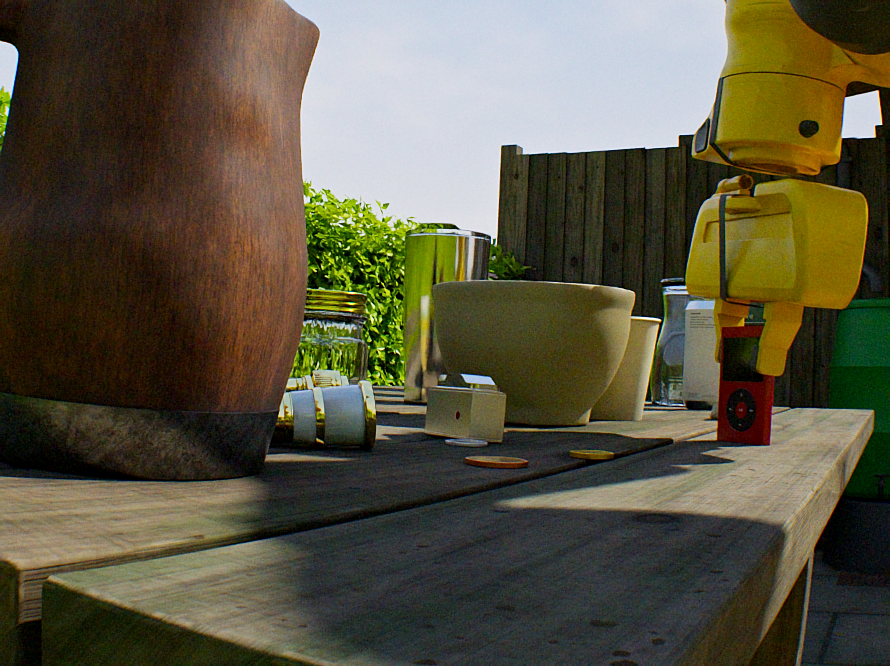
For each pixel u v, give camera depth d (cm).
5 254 29.3
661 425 75.3
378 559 20.7
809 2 49.5
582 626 15.7
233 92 32.1
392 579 18.8
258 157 32.4
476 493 34.2
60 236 28.9
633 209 443.1
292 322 33.5
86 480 27.9
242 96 32.4
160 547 20.2
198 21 31.8
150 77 30.8
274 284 31.9
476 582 18.9
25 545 18.2
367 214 330.4
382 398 101.2
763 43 58.9
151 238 29.2
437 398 55.7
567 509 29.5
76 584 16.0
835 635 238.7
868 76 58.3
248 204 31.5
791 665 98.1
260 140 32.7
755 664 100.3
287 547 21.3
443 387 55.6
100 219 29.1
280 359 33.0
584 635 15.1
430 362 92.2
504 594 18.0
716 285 63.6
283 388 34.2
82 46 31.1
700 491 34.6
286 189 33.6
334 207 326.1
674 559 21.7
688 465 44.3
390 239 364.5
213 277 29.9
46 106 31.0
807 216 51.3
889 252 380.8
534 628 15.5
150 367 28.9
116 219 29.2
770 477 39.3
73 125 30.4
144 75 30.8
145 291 28.8
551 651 14.1
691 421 82.4
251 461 32.4
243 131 32.1
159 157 30.2
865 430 86.4
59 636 15.8
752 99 58.5
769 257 55.8
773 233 56.4
